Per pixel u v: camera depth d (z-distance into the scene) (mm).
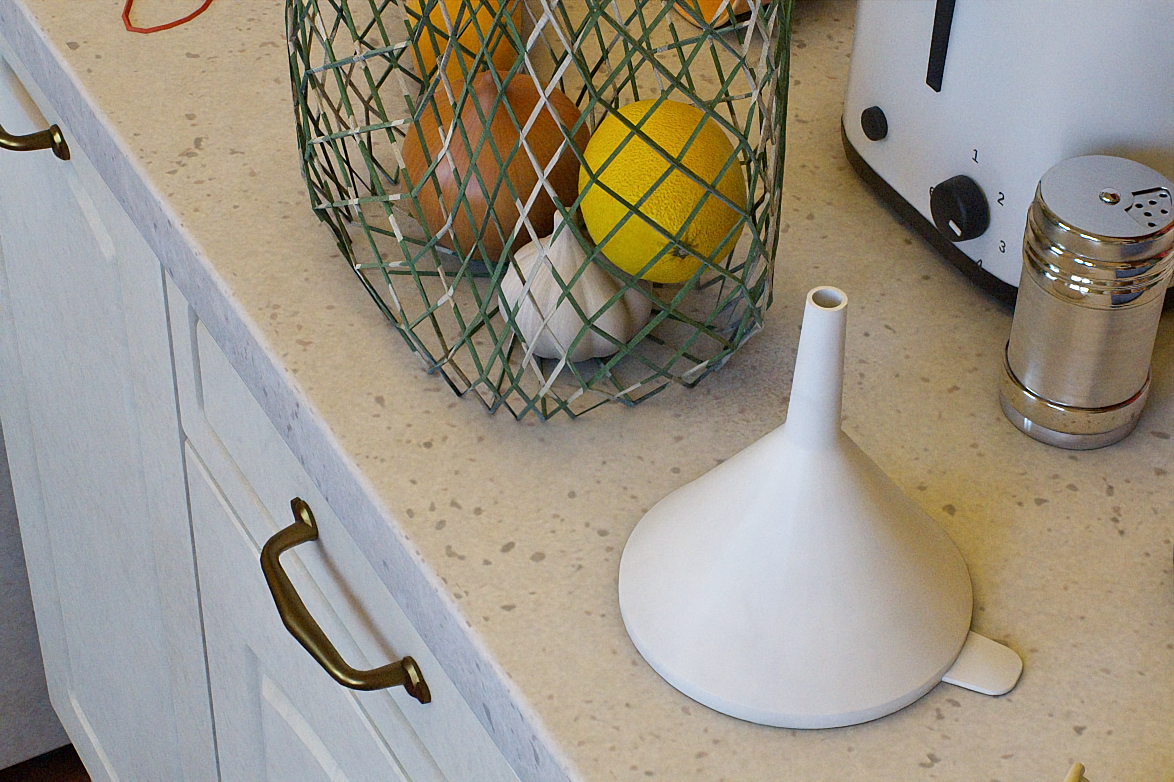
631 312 885
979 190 905
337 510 886
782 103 824
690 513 791
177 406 1137
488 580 816
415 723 953
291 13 890
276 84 1032
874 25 939
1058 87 858
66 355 1309
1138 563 830
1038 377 859
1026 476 861
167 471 1186
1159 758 765
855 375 900
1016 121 878
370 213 966
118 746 1529
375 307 922
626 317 880
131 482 1265
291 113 1016
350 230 958
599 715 773
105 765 1593
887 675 771
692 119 858
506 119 903
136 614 1356
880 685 770
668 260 844
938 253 956
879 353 909
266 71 1039
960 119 905
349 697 1026
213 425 1084
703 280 939
